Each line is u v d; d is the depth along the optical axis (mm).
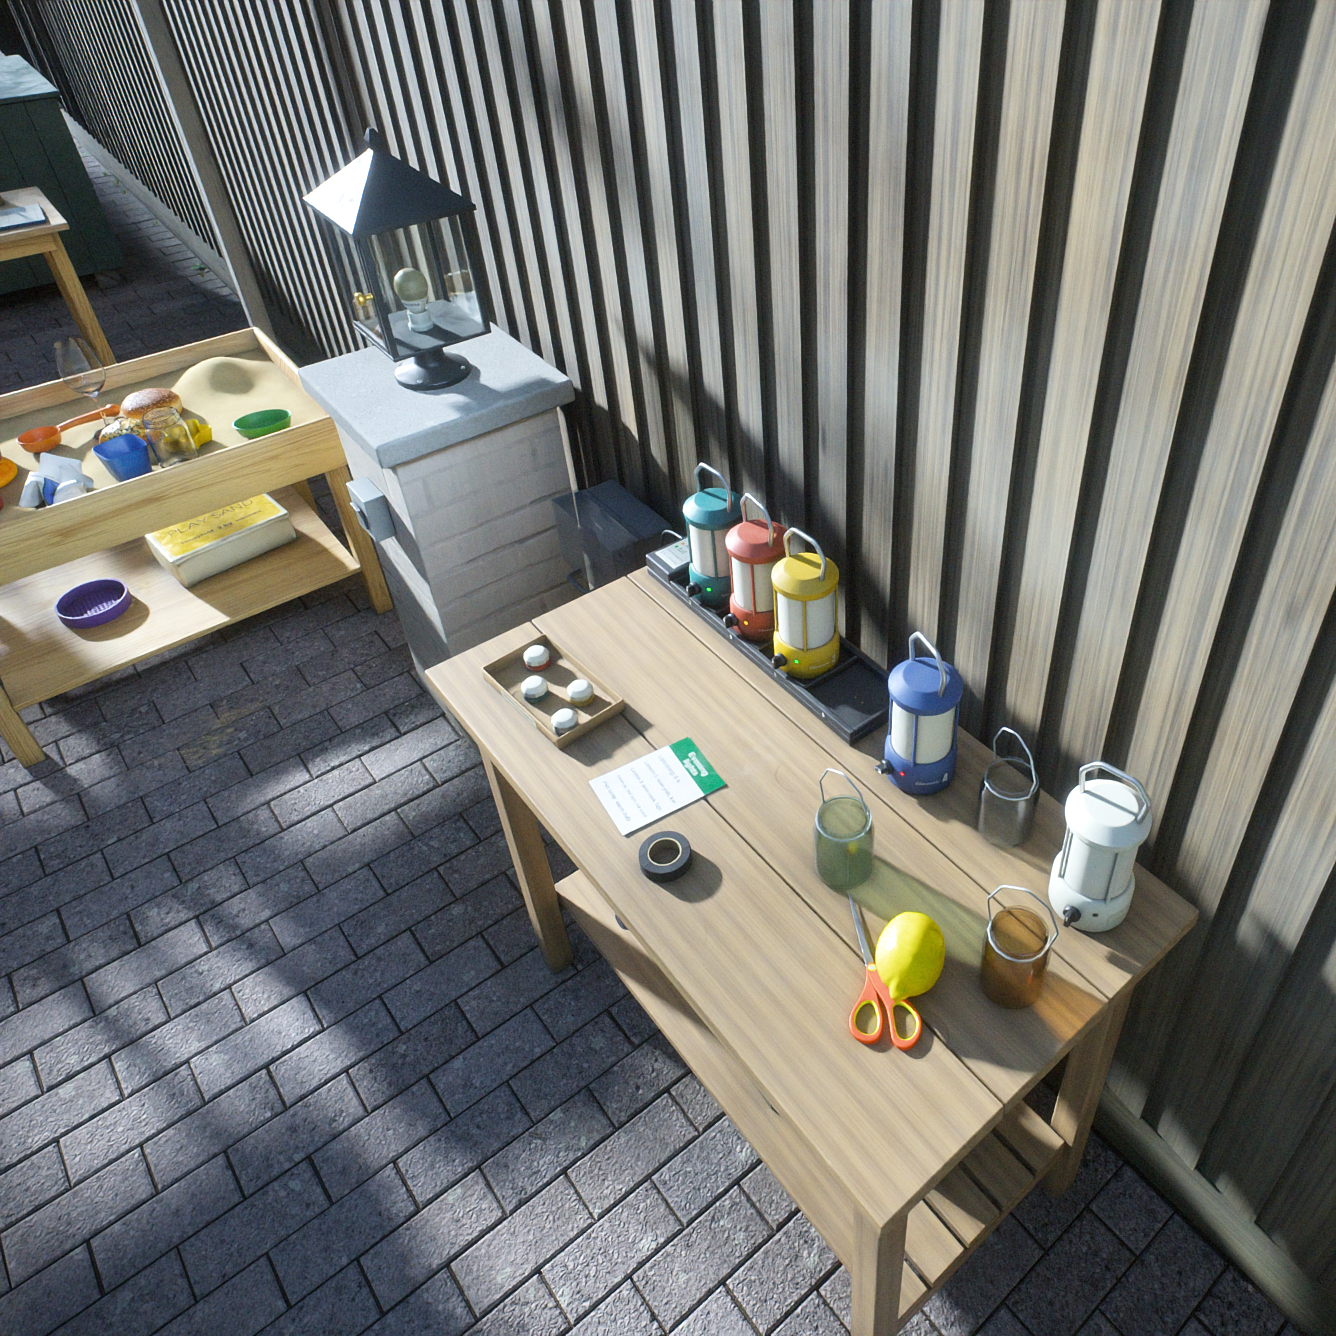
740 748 1475
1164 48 938
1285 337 952
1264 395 992
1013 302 1182
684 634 1658
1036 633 1386
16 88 3992
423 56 2086
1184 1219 1714
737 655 1622
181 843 2249
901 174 1228
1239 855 1280
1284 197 905
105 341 3487
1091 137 1025
